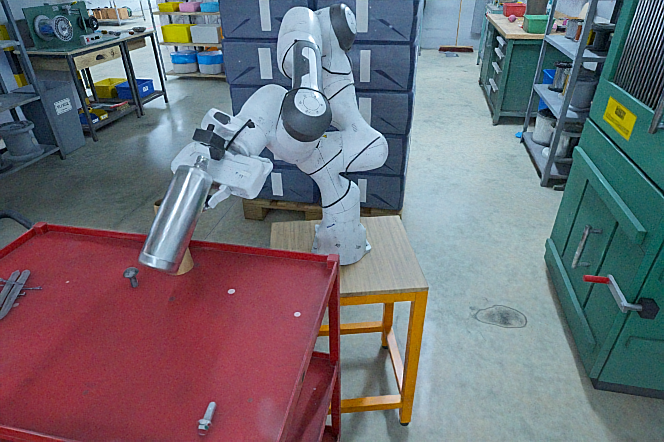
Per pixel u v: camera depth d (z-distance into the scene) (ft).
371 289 3.787
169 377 2.312
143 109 15.055
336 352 3.569
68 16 12.641
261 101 2.876
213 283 2.984
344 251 4.050
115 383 2.283
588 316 5.374
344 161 3.583
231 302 2.815
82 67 12.163
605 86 5.544
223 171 2.639
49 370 2.363
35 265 3.192
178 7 18.484
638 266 4.332
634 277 4.394
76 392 2.239
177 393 2.225
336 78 3.702
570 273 6.085
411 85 6.960
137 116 14.839
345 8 3.521
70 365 2.390
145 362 2.401
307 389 3.472
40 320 2.696
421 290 3.818
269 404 2.162
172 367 2.369
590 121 5.909
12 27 9.974
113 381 2.295
